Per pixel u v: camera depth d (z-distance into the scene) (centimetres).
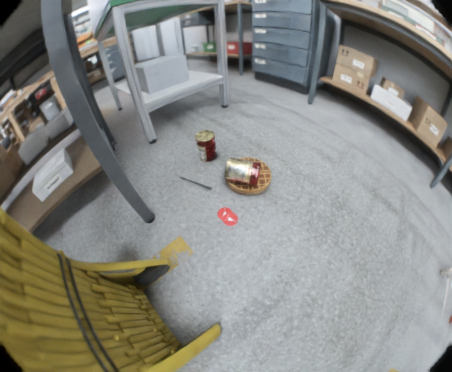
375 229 47.3
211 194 62.1
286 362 25.2
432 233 37.4
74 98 19.4
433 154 71.5
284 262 45.1
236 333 32.8
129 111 119.6
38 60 32.8
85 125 24.3
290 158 72.7
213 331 27.5
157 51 328.3
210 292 40.8
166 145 82.7
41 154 63.5
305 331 30.8
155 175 69.6
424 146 76.5
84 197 63.4
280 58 112.8
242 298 39.4
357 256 42.5
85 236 50.7
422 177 61.5
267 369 24.5
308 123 92.8
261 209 57.2
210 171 69.4
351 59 77.6
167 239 51.4
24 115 153.7
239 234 51.9
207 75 90.0
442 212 41.8
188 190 63.7
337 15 67.4
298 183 63.6
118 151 83.6
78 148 57.9
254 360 27.0
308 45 87.4
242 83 141.8
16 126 108.4
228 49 158.2
